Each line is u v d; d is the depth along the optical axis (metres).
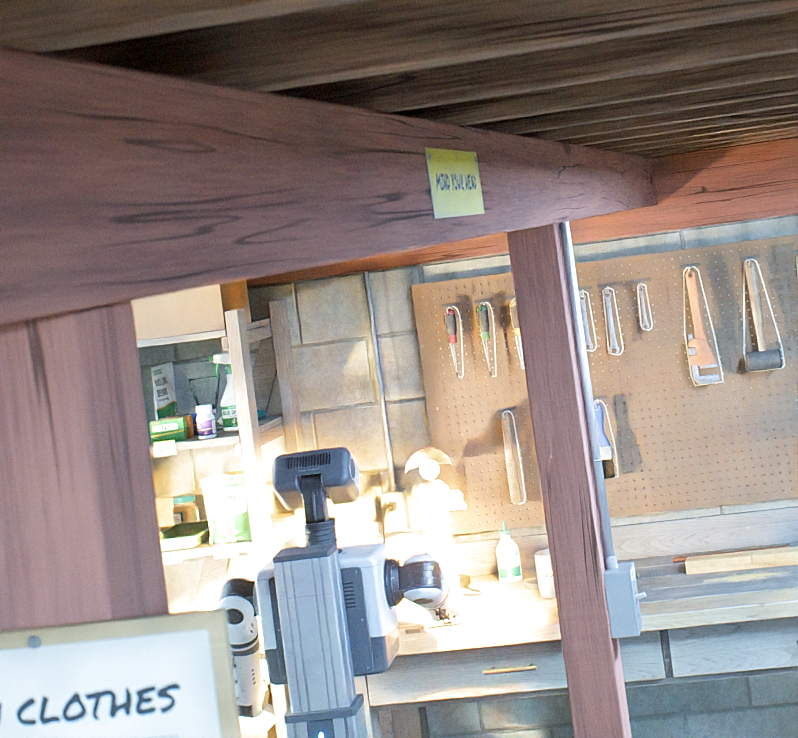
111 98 1.000
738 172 4.923
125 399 1.019
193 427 4.798
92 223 0.947
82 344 0.970
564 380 2.927
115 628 0.946
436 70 1.672
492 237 5.029
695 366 4.839
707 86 2.034
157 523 1.039
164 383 4.980
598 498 2.946
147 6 0.869
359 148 1.567
